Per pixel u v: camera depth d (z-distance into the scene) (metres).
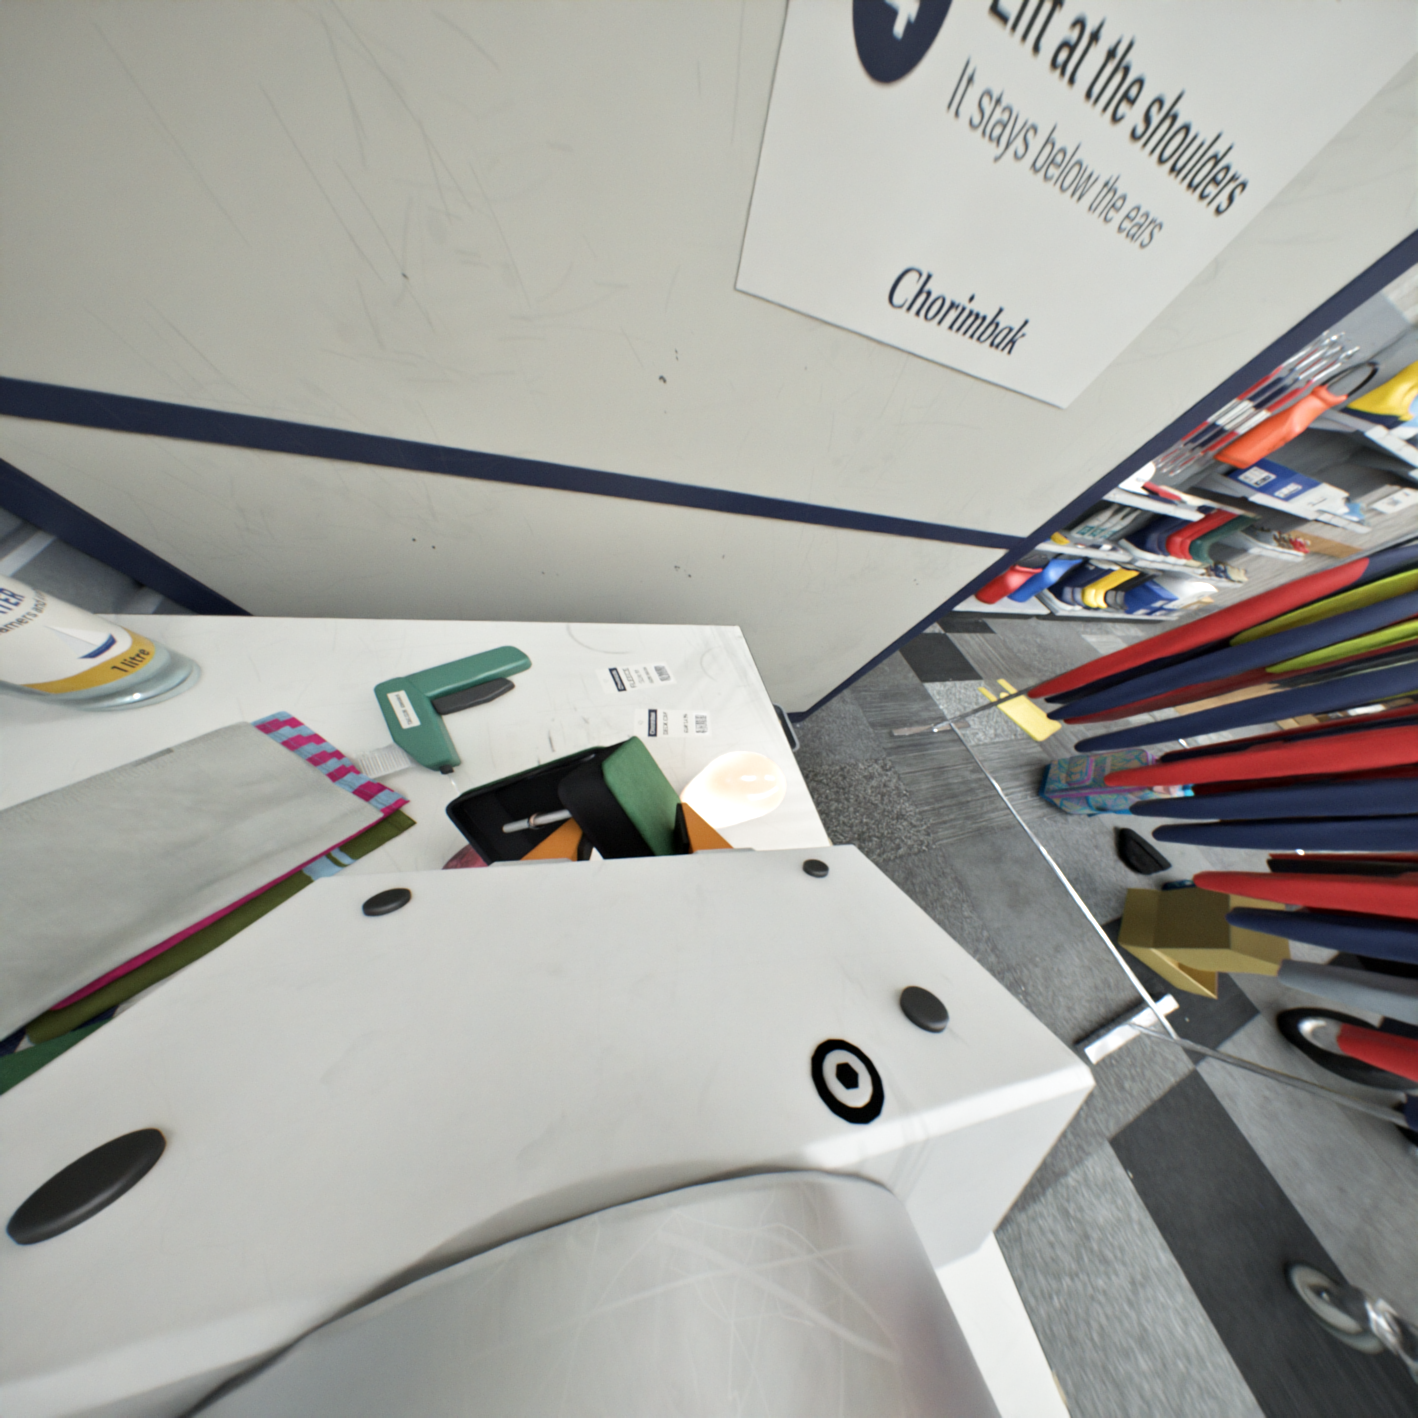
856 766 1.468
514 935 0.055
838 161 0.224
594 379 0.305
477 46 0.175
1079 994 1.156
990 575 0.703
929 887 1.241
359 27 0.166
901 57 0.196
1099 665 0.912
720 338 0.295
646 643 0.439
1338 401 1.484
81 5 0.153
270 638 0.326
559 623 0.423
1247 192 0.269
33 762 0.238
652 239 0.240
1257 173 0.261
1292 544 2.494
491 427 0.324
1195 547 2.355
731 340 0.297
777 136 0.212
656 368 0.306
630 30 0.178
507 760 0.316
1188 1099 1.057
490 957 0.051
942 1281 0.207
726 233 0.243
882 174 0.231
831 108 0.206
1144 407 0.423
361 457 0.325
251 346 0.253
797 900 0.069
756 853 0.085
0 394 0.251
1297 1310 0.851
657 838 0.120
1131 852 1.518
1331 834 0.638
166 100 0.174
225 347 0.251
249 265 0.221
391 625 0.365
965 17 0.189
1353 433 1.678
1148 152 0.243
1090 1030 1.101
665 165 0.215
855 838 1.279
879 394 0.357
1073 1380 0.711
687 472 0.397
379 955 0.050
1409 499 2.580
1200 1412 0.727
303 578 0.436
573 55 0.181
